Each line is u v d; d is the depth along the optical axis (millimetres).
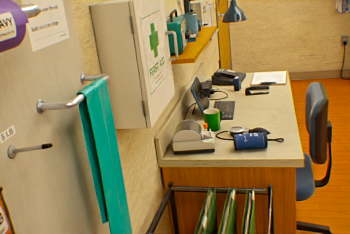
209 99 2435
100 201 987
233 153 1727
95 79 1034
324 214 2461
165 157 1768
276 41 5029
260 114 2118
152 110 1249
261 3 4908
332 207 2518
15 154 757
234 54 5202
